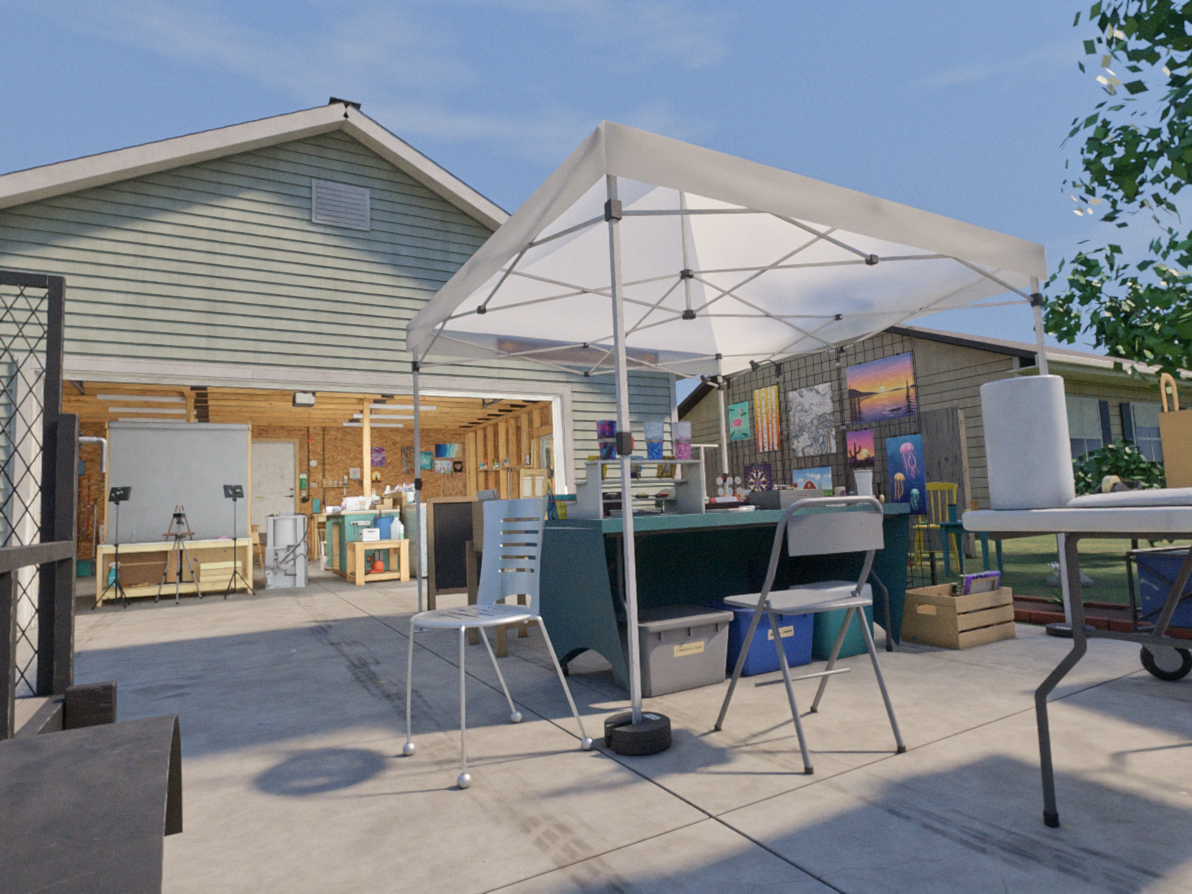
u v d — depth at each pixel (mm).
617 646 2654
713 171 2599
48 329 1544
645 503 8385
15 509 5384
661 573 3604
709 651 2932
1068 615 3604
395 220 7187
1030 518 1471
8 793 719
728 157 2644
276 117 6394
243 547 8020
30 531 5459
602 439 2836
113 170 5701
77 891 660
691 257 4991
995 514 1540
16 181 5365
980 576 3487
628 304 5152
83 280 5786
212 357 6212
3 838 677
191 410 10041
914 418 8562
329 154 6916
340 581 8553
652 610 3179
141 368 5904
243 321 6371
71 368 5657
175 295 6111
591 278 4826
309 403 9670
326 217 6818
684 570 3679
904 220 3161
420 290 7254
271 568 8000
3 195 5315
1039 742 1590
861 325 4861
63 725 1395
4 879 647
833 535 2057
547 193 2770
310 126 6541
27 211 5636
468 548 4129
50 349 1542
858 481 3459
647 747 2139
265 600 6821
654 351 5885
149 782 766
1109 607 4089
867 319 4816
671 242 4801
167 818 1108
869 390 4610
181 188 6230
